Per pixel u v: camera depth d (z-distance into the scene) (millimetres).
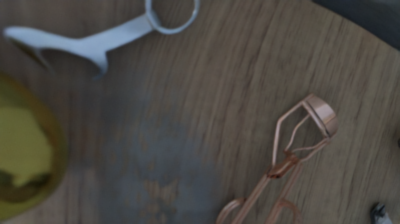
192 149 157
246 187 192
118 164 124
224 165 176
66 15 91
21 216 100
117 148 120
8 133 65
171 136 145
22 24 87
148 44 113
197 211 172
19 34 84
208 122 159
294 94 193
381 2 281
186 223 169
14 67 88
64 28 91
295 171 175
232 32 147
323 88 207
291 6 165
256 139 186
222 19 139
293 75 187
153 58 119
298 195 225
